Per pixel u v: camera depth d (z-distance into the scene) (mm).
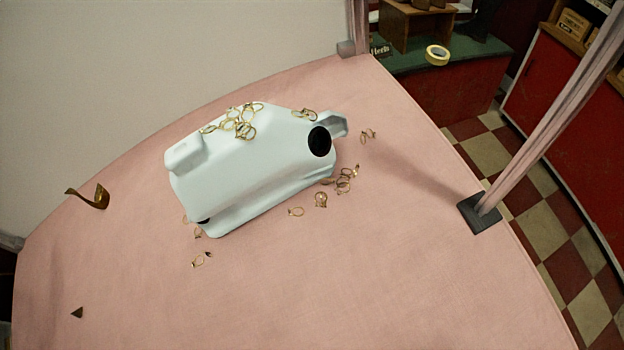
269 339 297
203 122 482
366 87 512
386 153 430
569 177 1206
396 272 341
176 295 315
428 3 808
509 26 1355
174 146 226
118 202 391
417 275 339
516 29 1319
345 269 343
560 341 285
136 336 276
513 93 1348
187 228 367
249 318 308
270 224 372
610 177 934
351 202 388
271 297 323
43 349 210
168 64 373
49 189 336
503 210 1281
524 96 1277
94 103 311
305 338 300
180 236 360
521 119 1389
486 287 329
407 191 397
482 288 328
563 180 1256
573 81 141
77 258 326
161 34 312
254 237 362
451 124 1548
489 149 1467
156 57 342
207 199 275
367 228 369
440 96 1247
